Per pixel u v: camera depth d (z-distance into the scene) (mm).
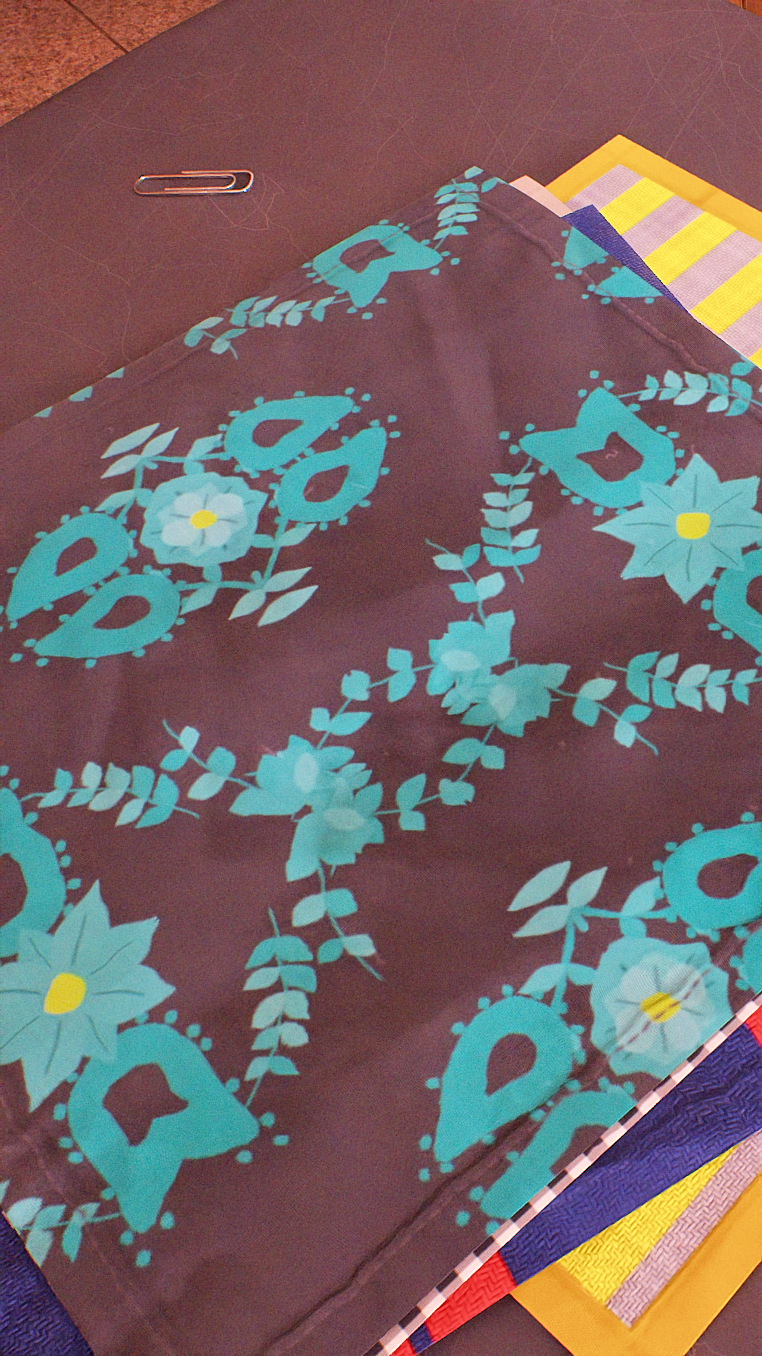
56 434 338
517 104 411
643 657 299
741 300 362
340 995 259
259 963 263
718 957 263
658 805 280
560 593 308
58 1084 253
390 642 301
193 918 268
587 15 435
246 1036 256
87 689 296
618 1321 233
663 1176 244
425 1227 238
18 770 285
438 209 381
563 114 408
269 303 362
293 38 430
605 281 360
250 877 272
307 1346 230
